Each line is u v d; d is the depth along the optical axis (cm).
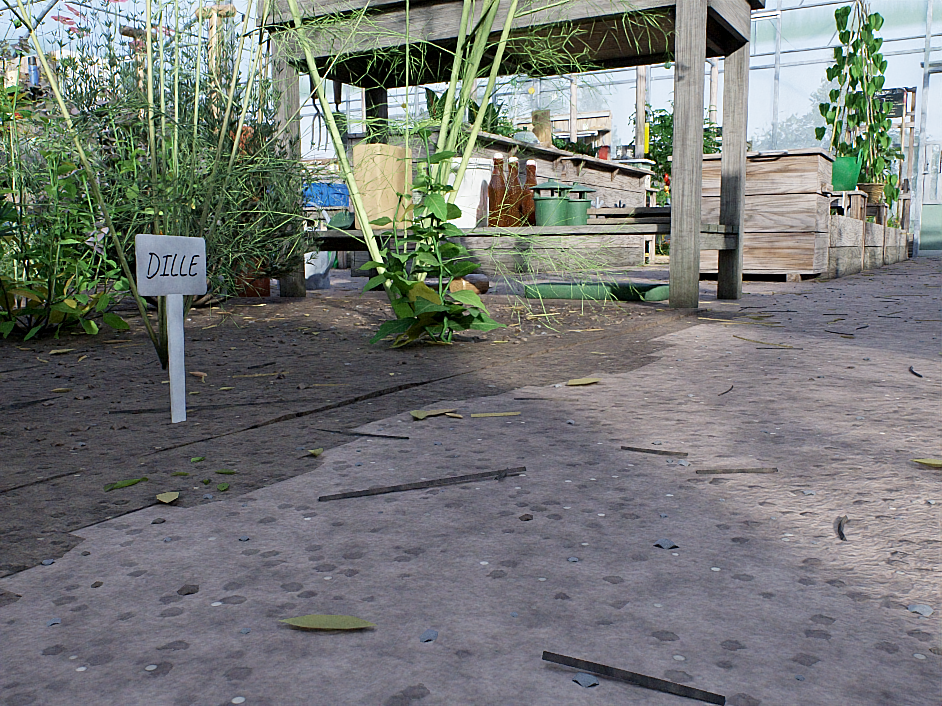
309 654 30.8
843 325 155.5
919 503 48.1
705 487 51.7
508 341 125.1
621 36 220.3
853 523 44.9
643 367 103.6
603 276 423.3
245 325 154.8
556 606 34.8
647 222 214.6
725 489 51.3
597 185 584.3
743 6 216.6
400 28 224.9
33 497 49.7
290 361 108.1
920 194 992.1
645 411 75.7
